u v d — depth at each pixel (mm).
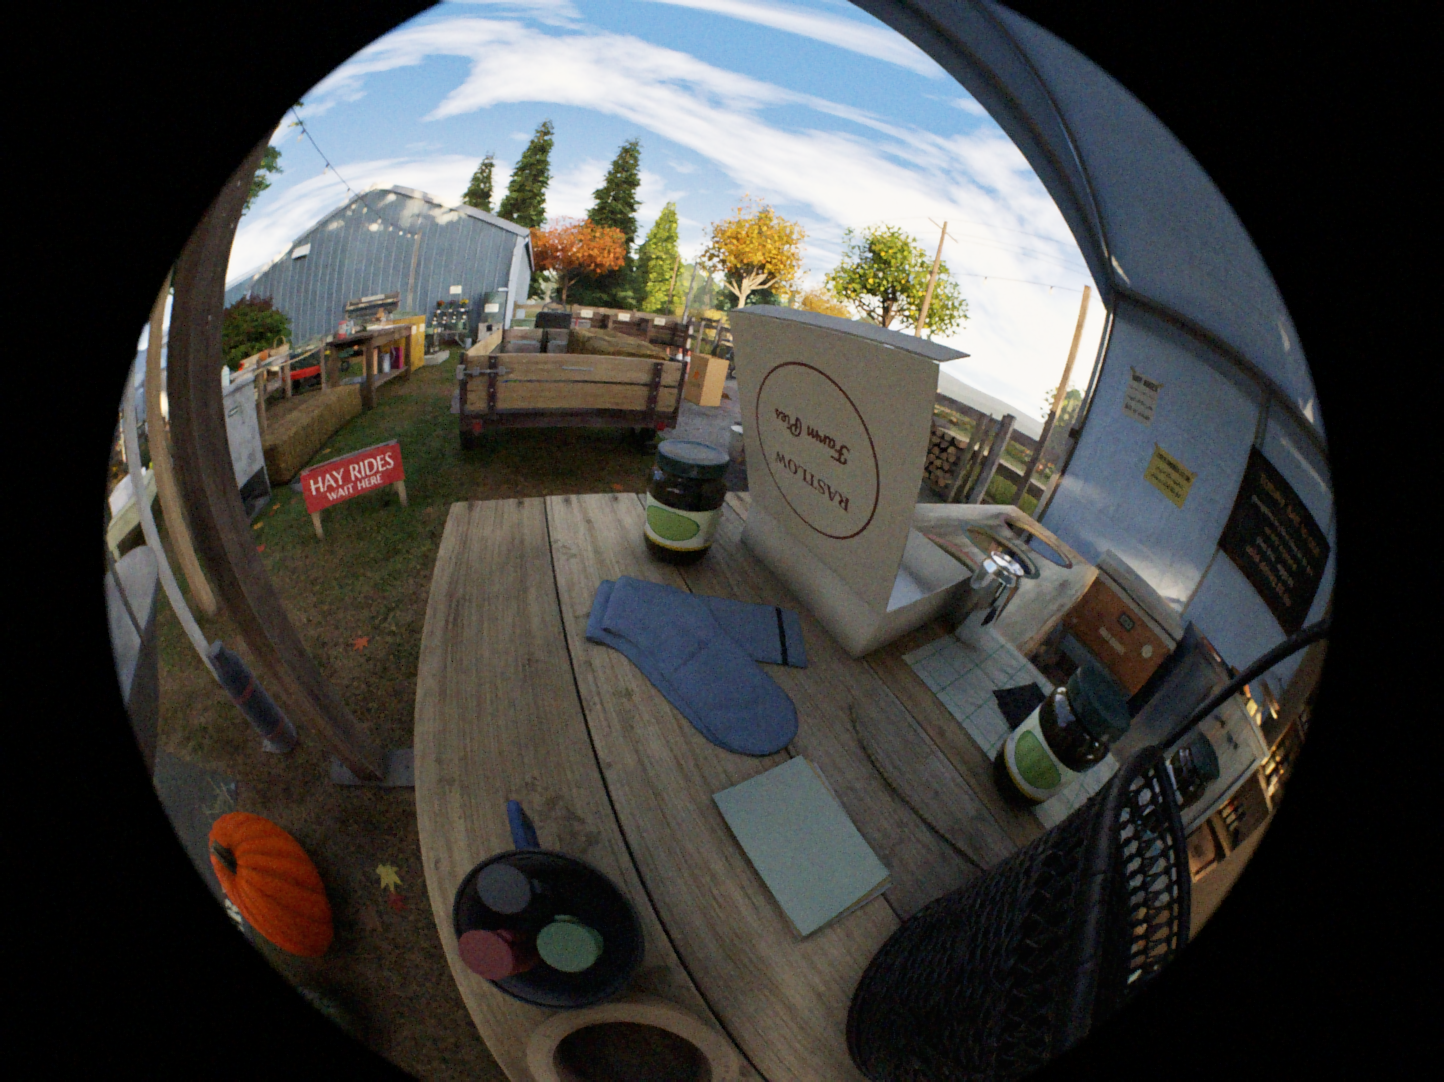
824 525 392
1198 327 512
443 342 7238
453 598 343
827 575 426
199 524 162
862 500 319
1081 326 1990
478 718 248
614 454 2712
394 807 577
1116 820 66
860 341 235
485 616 337
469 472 2083
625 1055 62
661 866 193
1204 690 563
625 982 82
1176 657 807
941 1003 57
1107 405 1258
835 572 412
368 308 5510
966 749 310
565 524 504
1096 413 1335
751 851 209
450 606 333
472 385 1475
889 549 312
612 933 141
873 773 282
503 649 312
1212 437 655
